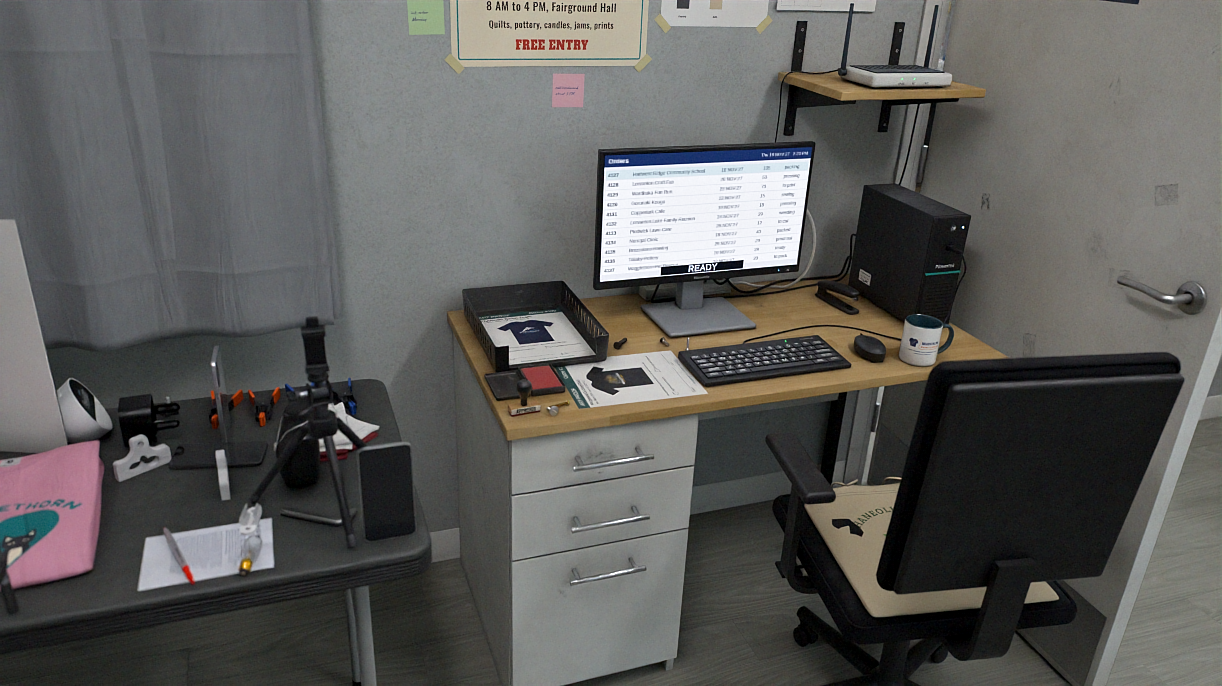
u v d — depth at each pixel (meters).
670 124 2.250
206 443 1.623
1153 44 1.828
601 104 2.168
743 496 2.827
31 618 1.224
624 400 1.858
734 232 2.193
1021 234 2.217
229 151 1.746
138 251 1.789
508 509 1.842
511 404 1.789
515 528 1.843
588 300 2.342
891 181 2.551
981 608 1.605
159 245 1.803
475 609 2.358
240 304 1.865
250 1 1.677
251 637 2.232
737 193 2.152
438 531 2.494
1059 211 2.098
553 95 2.119
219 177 1.759
